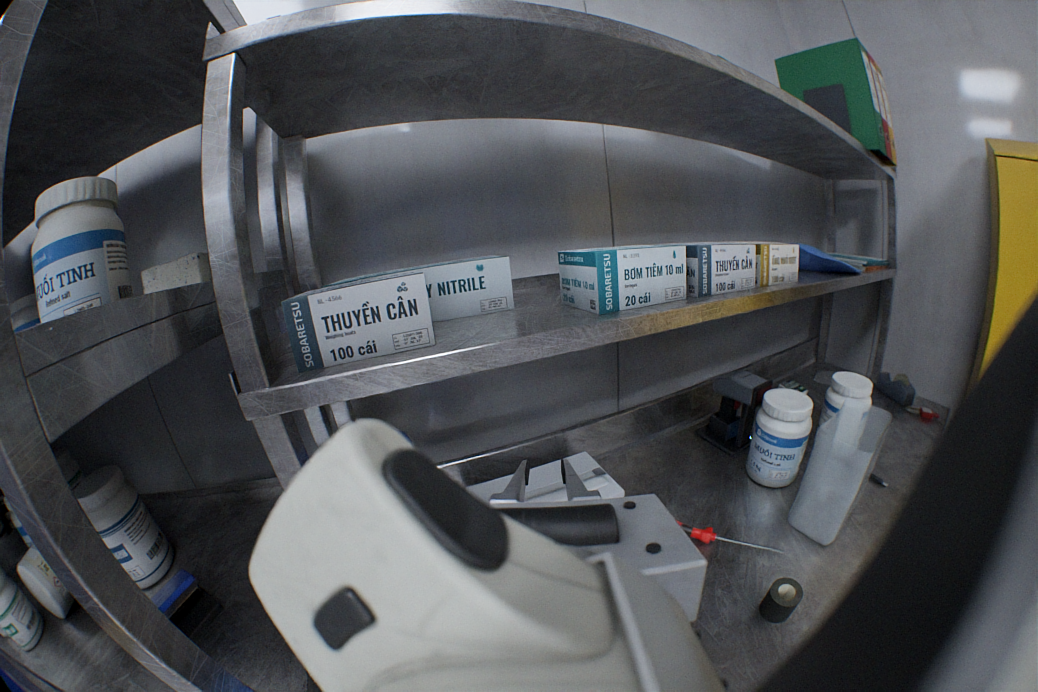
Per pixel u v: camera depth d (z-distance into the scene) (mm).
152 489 432
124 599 52
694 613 100
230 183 179
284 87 231
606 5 543
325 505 55
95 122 126
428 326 294
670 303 378
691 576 101
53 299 72
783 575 370
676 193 737
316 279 428
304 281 420
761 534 460
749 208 842
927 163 524
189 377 449
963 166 401
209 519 391
